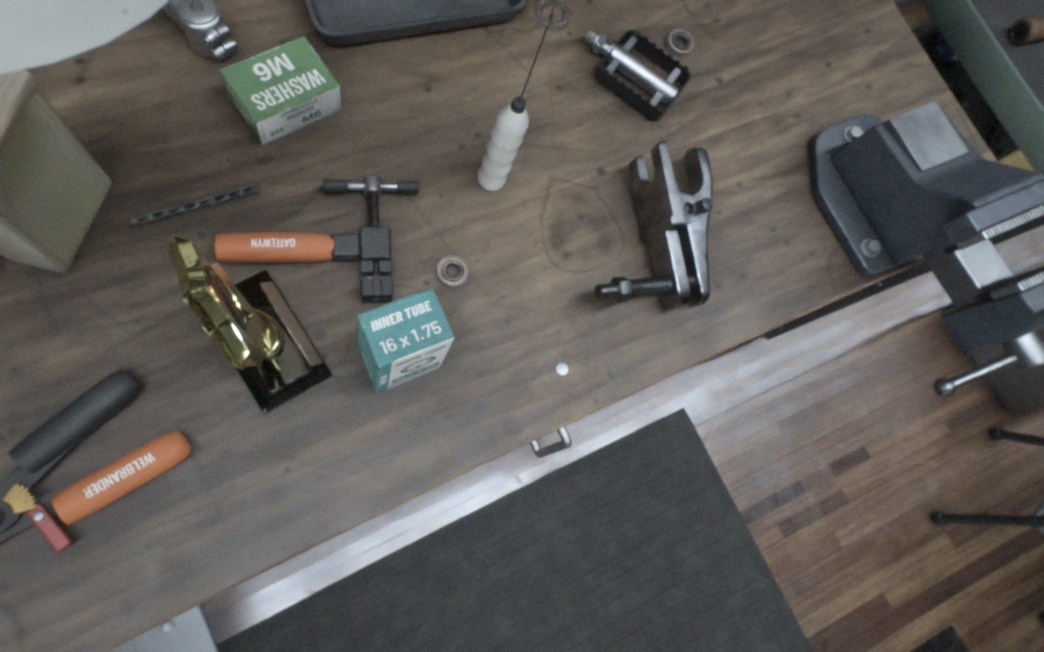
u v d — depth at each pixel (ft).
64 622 1.763
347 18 2.410
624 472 5.170
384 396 2.065
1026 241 6.585
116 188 2.088
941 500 5.649
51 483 1.838
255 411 1.980
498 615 4.706
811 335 5.859
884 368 5.905
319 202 2.202
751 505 5.314
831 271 2.523
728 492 5.305
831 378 5.777
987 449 5.867
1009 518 5.136
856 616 5.233
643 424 5.325
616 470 5.162
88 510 1.785
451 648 4.592
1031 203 2.234
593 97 2.537
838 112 2.743
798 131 2.679
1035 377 5.693
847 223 2.543
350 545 4.655
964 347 2.421
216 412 1.960
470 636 4.635
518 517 4.913
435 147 2.345
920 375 5.953
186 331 2.007
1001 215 2.199
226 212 2.131
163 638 4.267
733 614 5.035
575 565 4.900
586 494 5.063
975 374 2.364
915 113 2.418
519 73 2.501
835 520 5.418
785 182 2.599
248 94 2.117
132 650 4.224
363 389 2.058
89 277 1.999
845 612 5.224
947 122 2.432
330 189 2.171
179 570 1.835
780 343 5.778
